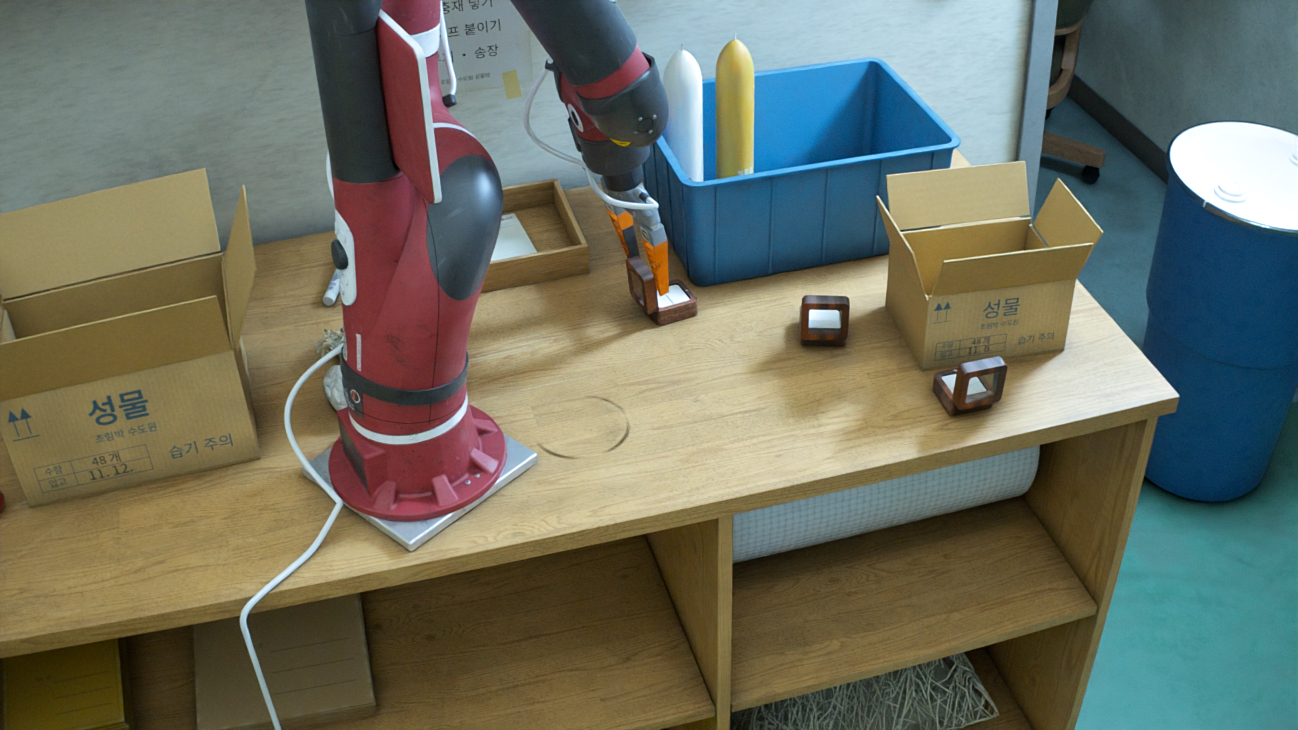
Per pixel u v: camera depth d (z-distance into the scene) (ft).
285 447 5.581
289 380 5.931
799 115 7.021
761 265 6.386
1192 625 8.333
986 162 7.815
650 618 6.530
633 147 5.151
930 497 6.565
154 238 5.666
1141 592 8.586
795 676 6.220
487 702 6.150
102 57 6.089
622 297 6.341
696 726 6.636
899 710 7.334
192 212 5.692
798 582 6.682
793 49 7.074
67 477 5.282
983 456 5.529
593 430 5.614
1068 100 13.968
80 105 6.189
